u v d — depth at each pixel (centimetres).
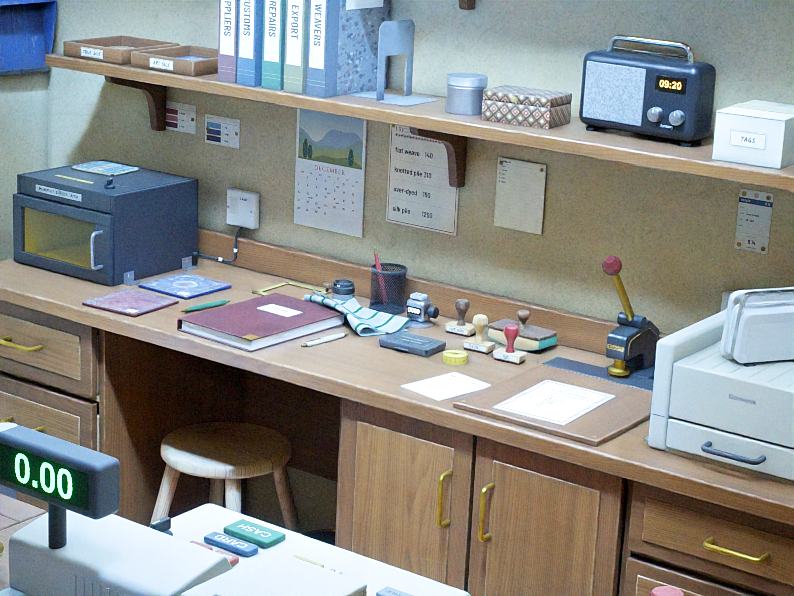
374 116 349.7
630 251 349.2
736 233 334.3
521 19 353.8
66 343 377.5
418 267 381.8
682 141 322.1
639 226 346.8
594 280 355.5
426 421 320.2
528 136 328.9
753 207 331.1
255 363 342.8
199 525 185.5
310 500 414.7
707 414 294.0
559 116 336.9
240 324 354.4
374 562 178.3
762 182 302.2
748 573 288.2
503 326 357.9
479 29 360.3
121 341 377.8
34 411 388.3
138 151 426.1
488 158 365.2
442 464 321.9
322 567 175.2
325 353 347.0
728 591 291.1
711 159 310.5
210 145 411.5
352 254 392.2
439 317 376.1
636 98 324.5
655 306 348.2
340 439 338.7
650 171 343.0
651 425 300.8
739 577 289.4
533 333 354.0
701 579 294.6
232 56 371.6
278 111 397.0
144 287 387.2
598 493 302.5
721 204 335.2
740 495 284.0
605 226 351.5
